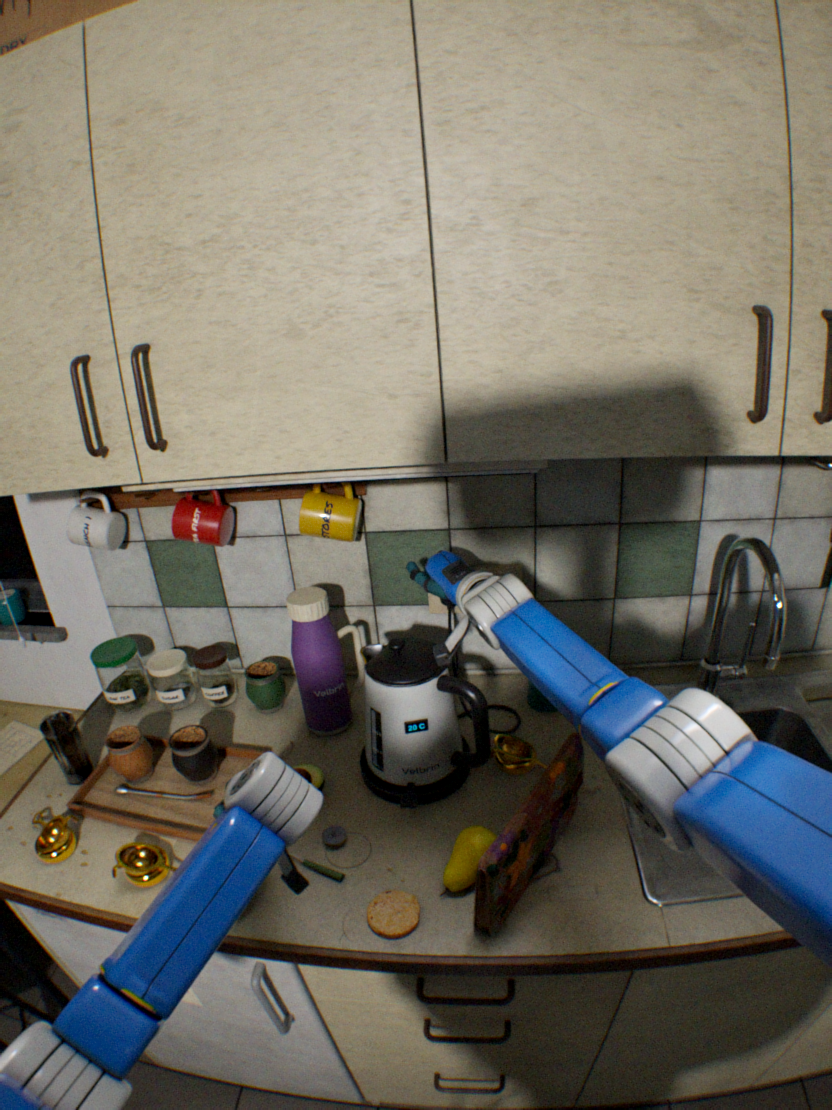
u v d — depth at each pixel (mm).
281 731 1017
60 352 641
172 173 549
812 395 578
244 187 552
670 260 543
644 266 549
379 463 664
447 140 518
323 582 1095
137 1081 1010
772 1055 758
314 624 926
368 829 796
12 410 677
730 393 591
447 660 699
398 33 474
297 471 677
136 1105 950
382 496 1017
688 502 966
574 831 758
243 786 476
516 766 868
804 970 613
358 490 997
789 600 1020
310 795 496
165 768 922
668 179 510
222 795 863
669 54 454
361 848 763
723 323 562
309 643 929
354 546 1060
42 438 689
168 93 511
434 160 528
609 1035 706
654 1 431
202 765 859
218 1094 1003
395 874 718
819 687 963
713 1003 653
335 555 1070
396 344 609
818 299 536
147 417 630
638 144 499
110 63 496
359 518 996
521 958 584
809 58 429
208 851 427
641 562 1019
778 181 492
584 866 699
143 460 689
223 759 943
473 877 676
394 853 752
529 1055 753
